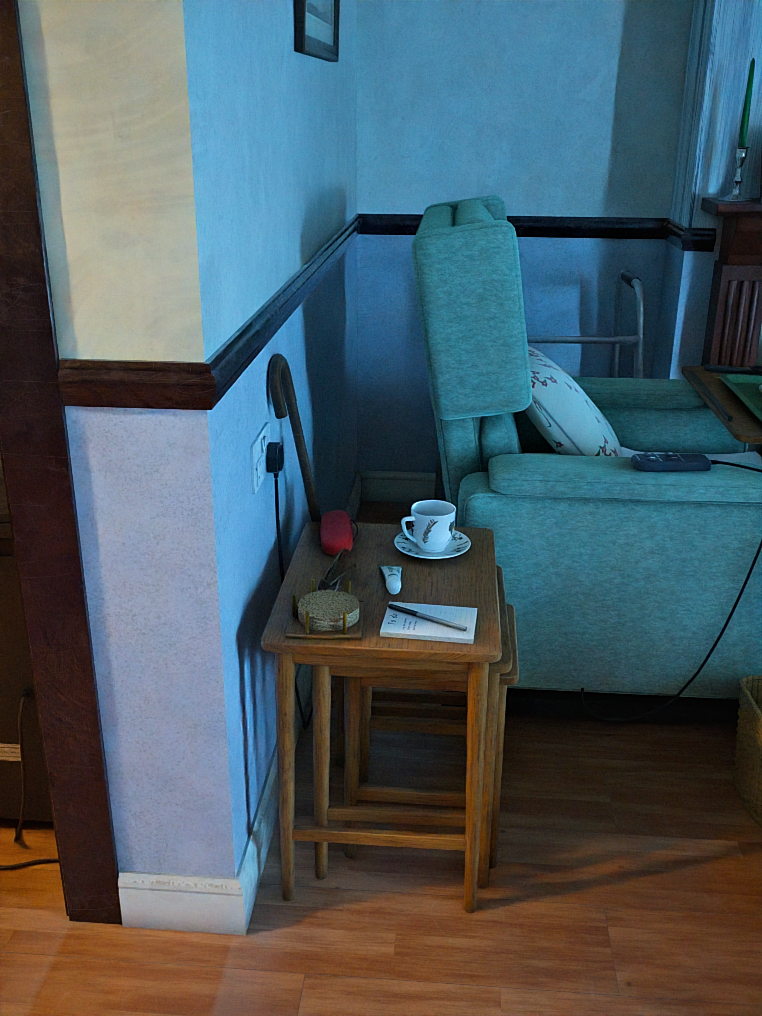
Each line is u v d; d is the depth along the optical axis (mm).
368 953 1661
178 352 1338
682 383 2624
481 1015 1549
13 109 1227
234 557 1572
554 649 2106
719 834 1939
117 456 1401
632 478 1961
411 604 1664
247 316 1603
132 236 1285
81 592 1475
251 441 1671
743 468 2015
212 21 1317
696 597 2035
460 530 1979
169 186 1258
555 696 2266
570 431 2141
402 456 3508
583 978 1616
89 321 1332
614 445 2226
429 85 3052
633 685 2128
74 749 1583
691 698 2262
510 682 1682
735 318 2867
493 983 1606
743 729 2002
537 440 2635
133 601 1487
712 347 2903
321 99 2337
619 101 3025
